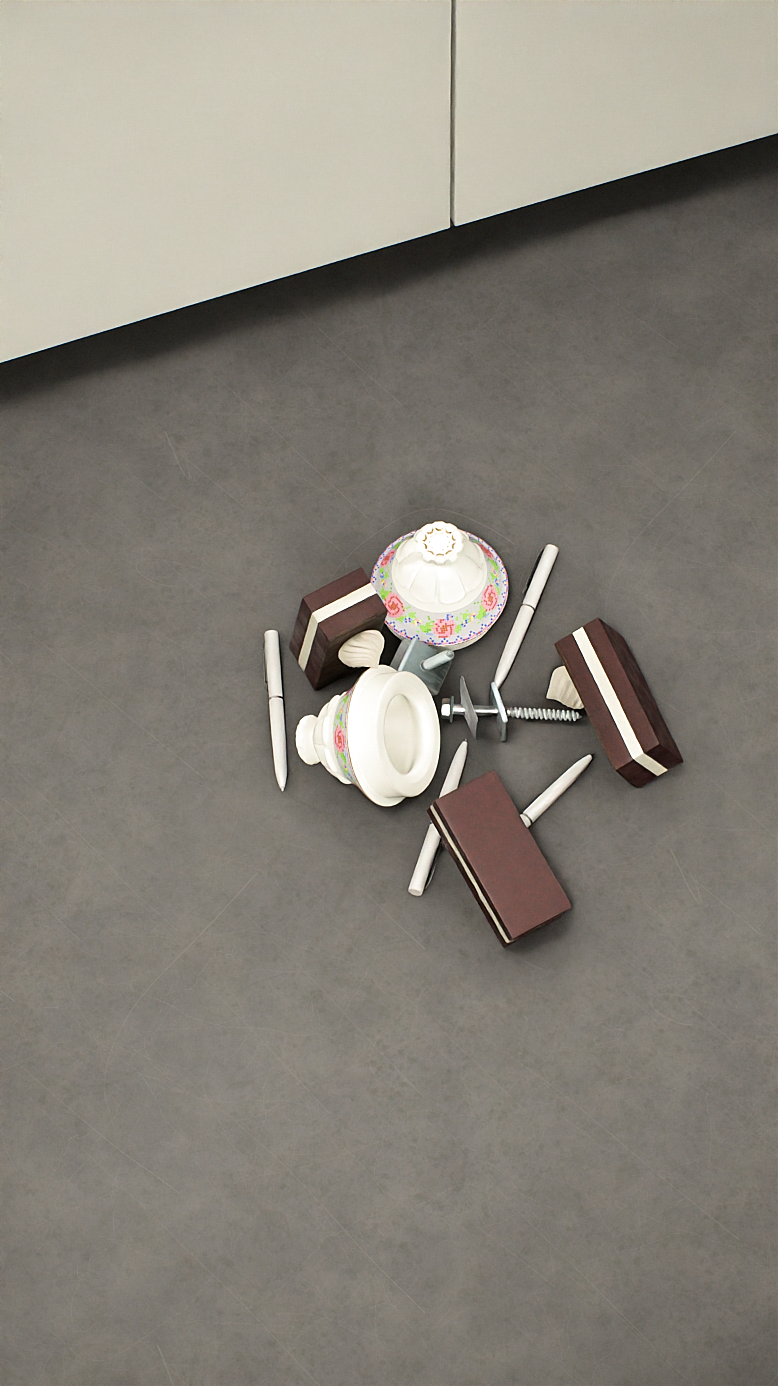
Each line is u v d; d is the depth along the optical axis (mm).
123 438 3002
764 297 3066
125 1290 2656
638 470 2985
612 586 2934
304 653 2861
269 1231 2677
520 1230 2677
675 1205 2686
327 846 2826
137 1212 2685
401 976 2774
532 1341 2636
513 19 2764
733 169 3129
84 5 2574
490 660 2902
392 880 2812
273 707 2871
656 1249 2669
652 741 2797
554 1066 2739
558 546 2951
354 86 2767
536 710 2855
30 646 2910
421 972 2775
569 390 3022
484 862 2755
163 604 2928
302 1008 2762
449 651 2794
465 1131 2714
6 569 2944
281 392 3022
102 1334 2640
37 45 2594
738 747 2865
